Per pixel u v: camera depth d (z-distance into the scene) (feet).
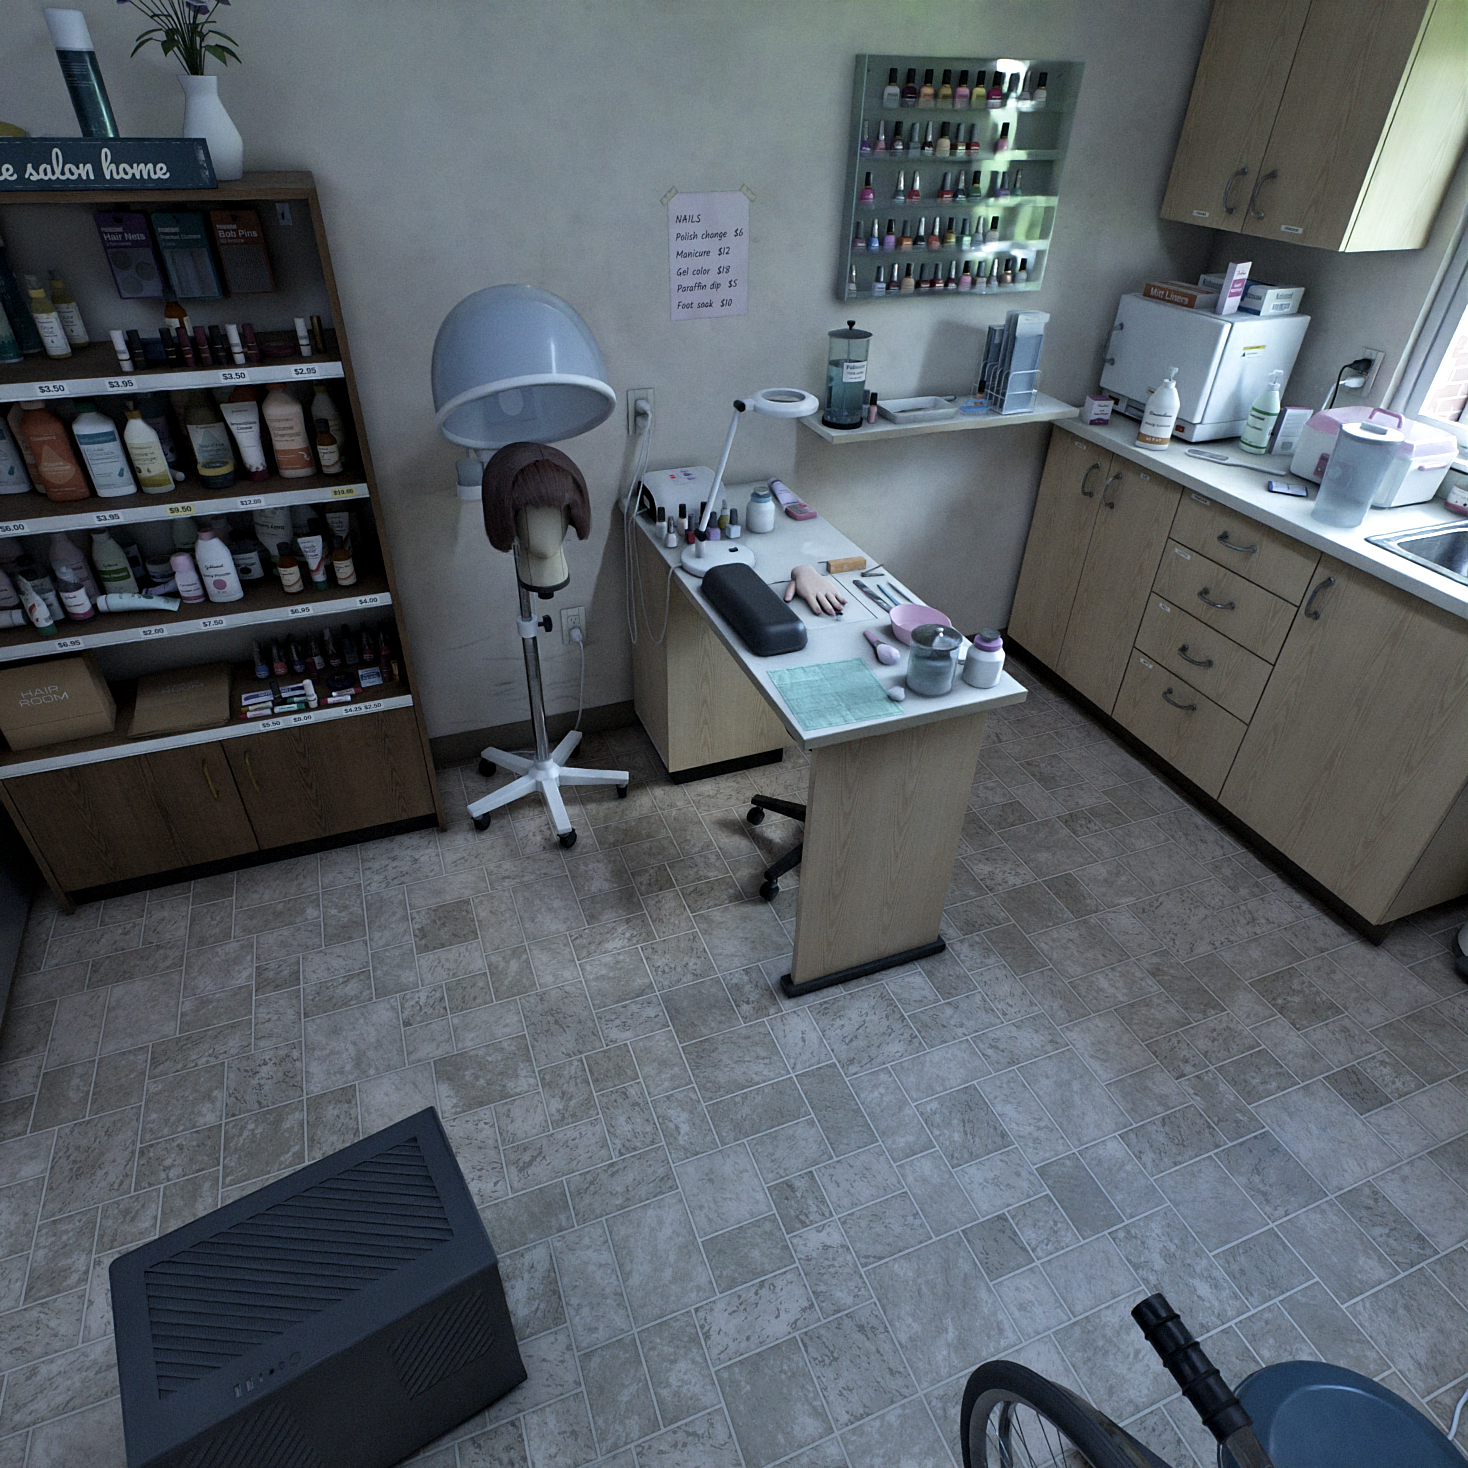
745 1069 6.538
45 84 5.605
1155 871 8.266
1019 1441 4.795
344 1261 4.145
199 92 5.436
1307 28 7.115
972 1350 5.131
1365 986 7.266
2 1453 4.656
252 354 5.963
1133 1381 5.027
